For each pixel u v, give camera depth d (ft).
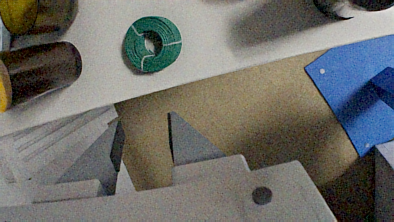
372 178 3.396
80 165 0.366
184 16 0.978
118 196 0.260
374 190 3.444
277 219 0.212
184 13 0.974
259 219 0.216
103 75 1.150
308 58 3.139
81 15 1.081
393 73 2.607
